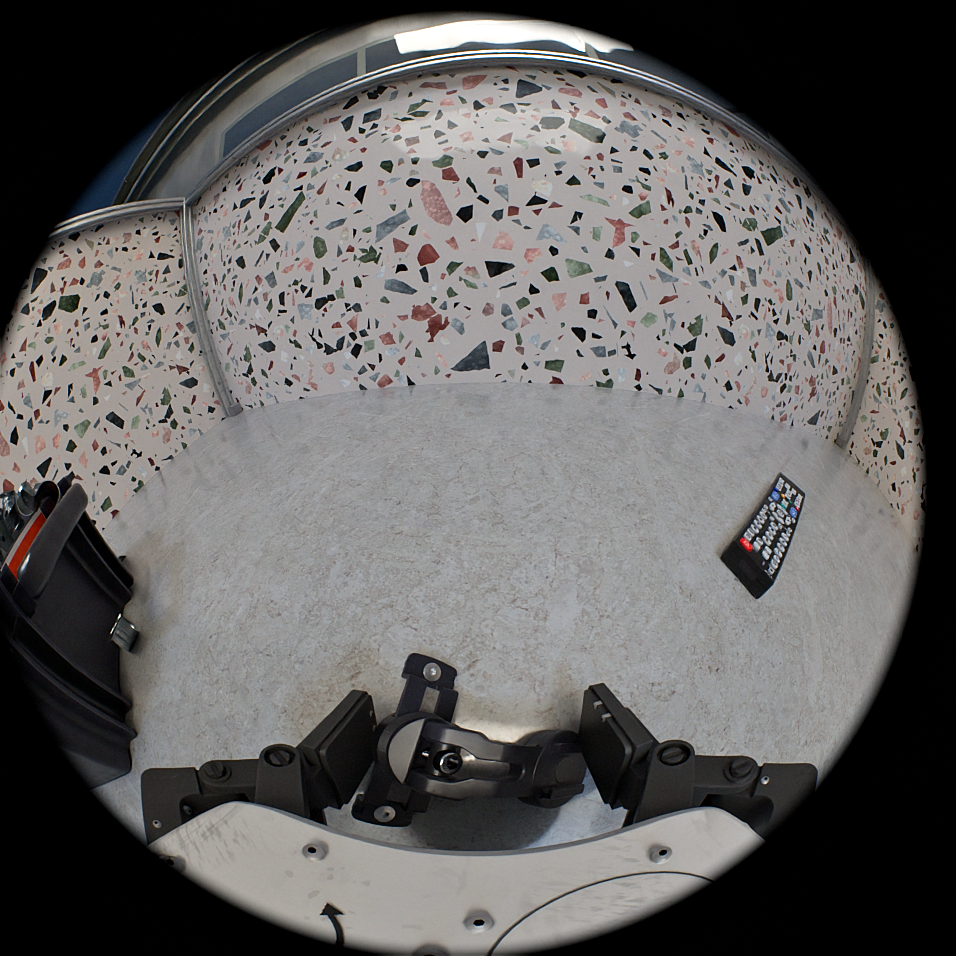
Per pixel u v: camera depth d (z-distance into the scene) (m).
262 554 0.179
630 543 0.156
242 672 0.103
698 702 0.067
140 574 0.152
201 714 0.073
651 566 0.139
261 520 0.212
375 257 0.330
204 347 0.435
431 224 0.287
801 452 0.203
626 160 0.137
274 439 0.362
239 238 0.287
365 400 0.437
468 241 0.299
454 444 0.280
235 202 0.222
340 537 0.189
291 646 0.121
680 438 0.257
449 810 0.055
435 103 0.116
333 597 0.149
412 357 0.439
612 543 0.159
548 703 0.092
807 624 0.054
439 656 0.118
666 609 0.114
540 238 0.276
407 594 0.149
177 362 0.380
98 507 0.212
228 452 0.359
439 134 0.169
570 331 0.360
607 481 0.209
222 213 0.233
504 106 0.112
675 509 0.172
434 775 0.050
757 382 0.281
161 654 0.095
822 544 0.086
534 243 0.283
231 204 0.223
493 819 0.050
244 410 0.574
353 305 0.389
